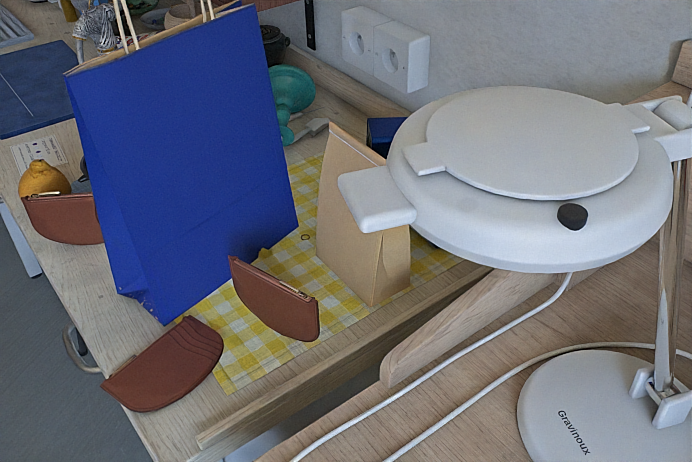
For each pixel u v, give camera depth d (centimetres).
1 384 178.8
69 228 87.5
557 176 30.3
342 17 105.6
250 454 75.4
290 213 89.2
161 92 67.4
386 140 90.1
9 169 104.8
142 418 67.6
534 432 55.1
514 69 86.2
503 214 29.2
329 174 77.7
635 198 29.7
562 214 28.4
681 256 42.5
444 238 30.5
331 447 56.5
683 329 66.1
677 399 52.7
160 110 67.9
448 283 82.1
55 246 89.5
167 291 76.2
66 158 107.0
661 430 54.5
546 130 33.3
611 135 32.8
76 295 81.9
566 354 61.6
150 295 79.2
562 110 34.9
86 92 61.6
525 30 82.2
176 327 75.9
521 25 82.4
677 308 46.3
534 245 28.7
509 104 35.6
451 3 90.7
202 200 76.0
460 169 31.0
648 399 56.9
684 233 41.1
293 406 70.2
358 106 116.9
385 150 91.0
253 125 78.7
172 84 68.2
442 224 30.3
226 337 75.8
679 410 53.5
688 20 65.3
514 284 66.0
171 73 67.7
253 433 68.2
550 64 81.2
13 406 173.0
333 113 116.6
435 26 95.1
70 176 102.8
